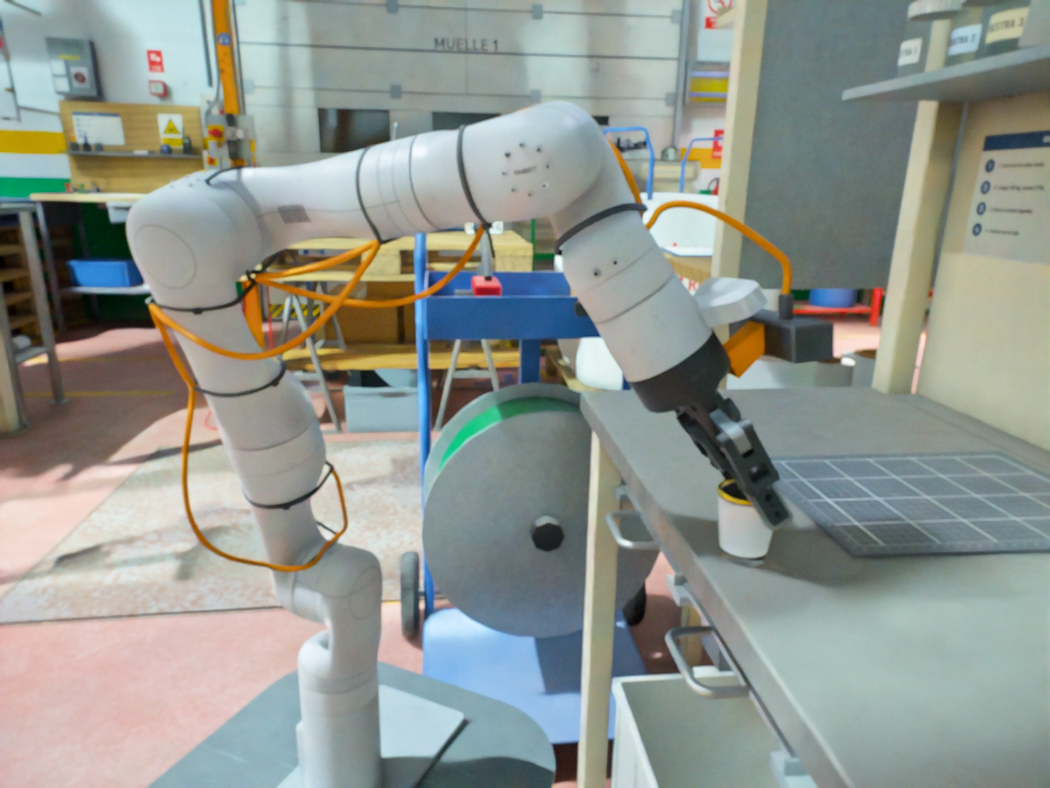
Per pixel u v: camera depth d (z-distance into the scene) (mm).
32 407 3412
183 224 576
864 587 562
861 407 1015
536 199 488
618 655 1543
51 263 4802
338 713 847
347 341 3877
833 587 561
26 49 4937
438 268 3225
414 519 2331
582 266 515
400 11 5048
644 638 1748
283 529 785
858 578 575
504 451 1269
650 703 1159
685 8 5220
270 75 5072
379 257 2866
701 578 585
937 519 670
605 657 1163
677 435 891
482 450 1264
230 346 637
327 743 858
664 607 1877
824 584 565
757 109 1315
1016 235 899
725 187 1339
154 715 1487
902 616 526
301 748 901
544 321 1178
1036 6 691
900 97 922
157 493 2501
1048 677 466
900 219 1047
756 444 512
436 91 5214
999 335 928
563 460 1287
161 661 1649
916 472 779
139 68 5034
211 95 5061
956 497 718
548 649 1558
